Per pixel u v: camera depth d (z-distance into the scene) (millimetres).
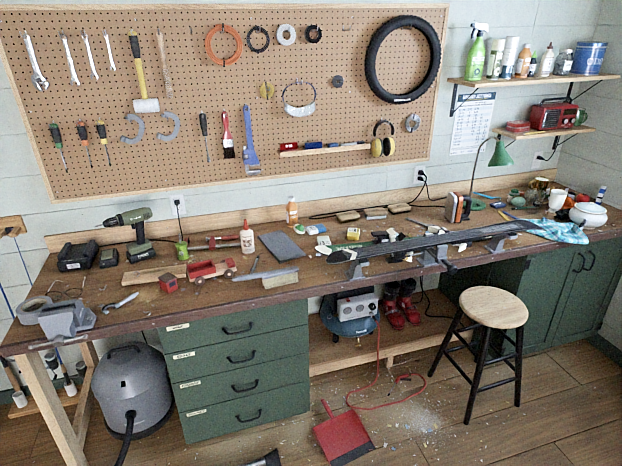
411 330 2461
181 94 1780
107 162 1816
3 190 1765
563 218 2185
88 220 1930
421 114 2172
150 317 1502
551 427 2067
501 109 2337
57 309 1347
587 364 2437
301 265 1808
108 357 1911
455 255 1869
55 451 1982
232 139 1908
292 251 1899
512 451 1956
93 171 1816
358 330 2257
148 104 1706
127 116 1756
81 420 1899
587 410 2154
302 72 1890
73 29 1564
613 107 2249
